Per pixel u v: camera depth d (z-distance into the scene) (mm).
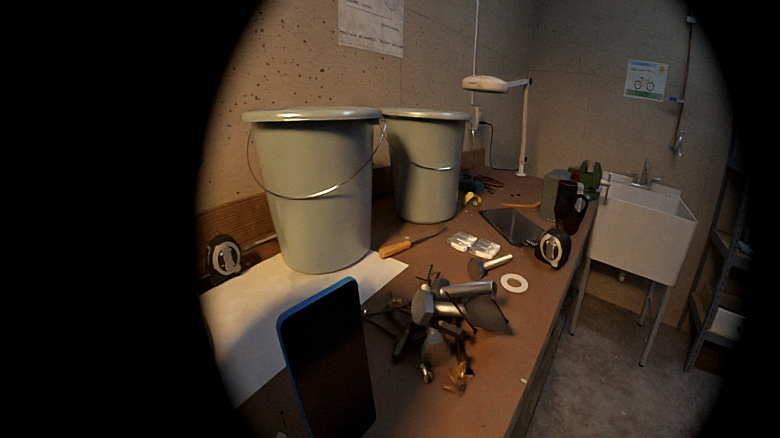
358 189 505
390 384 324
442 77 1166
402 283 514
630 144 1798
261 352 330
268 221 632
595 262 2143
